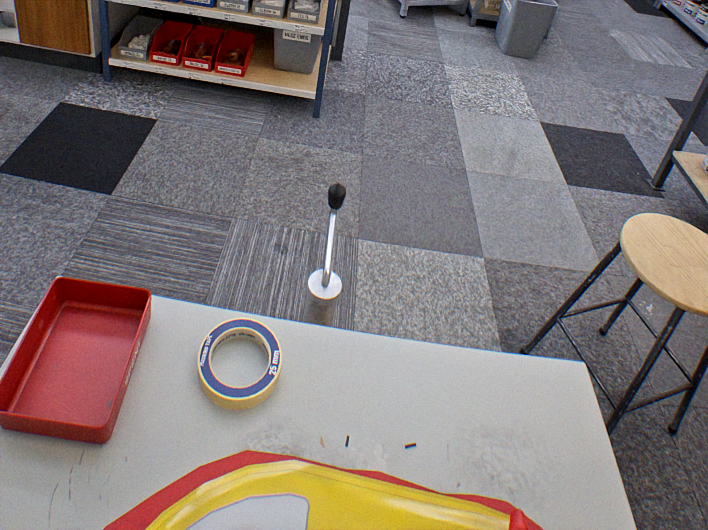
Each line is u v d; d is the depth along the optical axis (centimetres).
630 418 147.2
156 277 173.0
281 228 199.4
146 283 170.4
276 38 266.0
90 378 61.9
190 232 191.8
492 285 187.1
